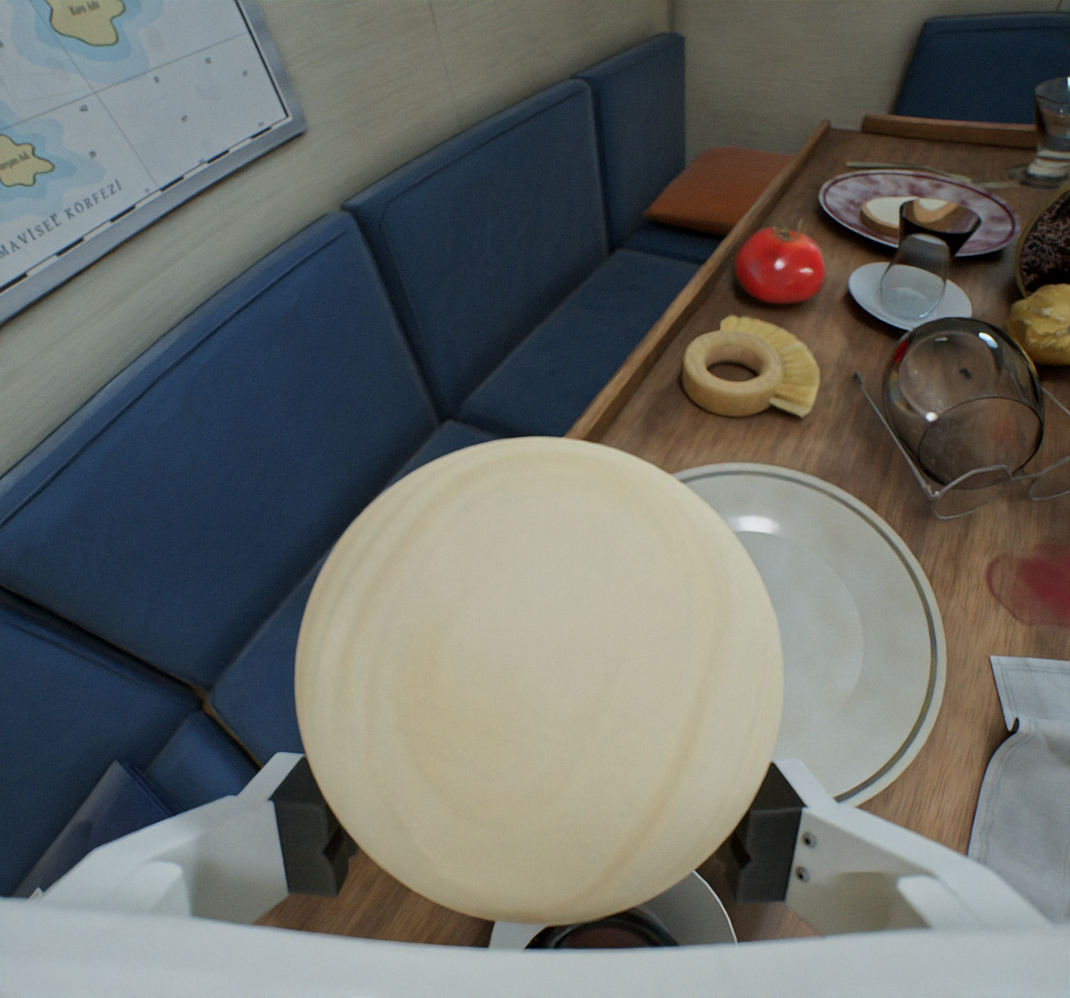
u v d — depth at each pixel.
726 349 0.399
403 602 0.062
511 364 0.873
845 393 0.376
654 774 0.058
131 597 0.519
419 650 0.060
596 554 0.063
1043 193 0.503
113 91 0.379
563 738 0.057
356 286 0.617
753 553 0.311
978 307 0.409
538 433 0.785
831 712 0.251
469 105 0.715
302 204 0.587
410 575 0.063
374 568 0.065
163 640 0.572
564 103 0.769
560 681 0.059
